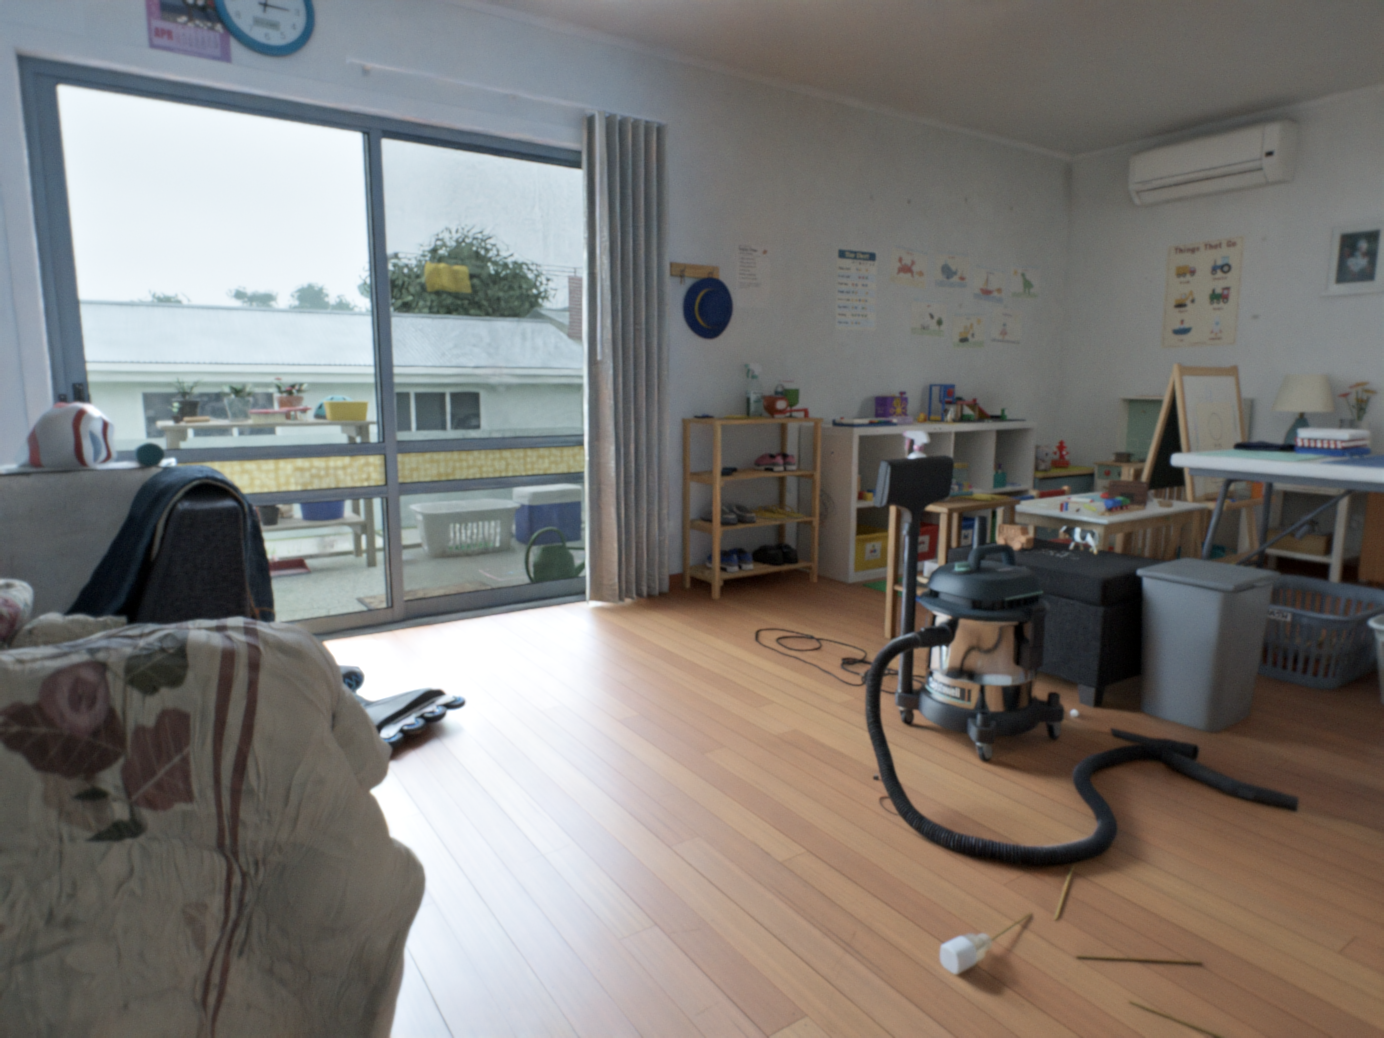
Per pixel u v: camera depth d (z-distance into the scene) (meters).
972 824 1.913
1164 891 1.664
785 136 4.150
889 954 1.477
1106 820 1.858
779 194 4.174
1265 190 4.554
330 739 0.632
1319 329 4.401
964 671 2.266
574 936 1.521
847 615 3.630
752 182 4.076
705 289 3.955
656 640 3.266
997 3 3.250
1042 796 2.045
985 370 5.220
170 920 0.569
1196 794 2.058
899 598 3.921
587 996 1.372
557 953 1.475
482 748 2.298
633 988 1.391
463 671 2.907
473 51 3.272
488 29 3.293
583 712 2.551
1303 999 1.373
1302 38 3.564
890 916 1.582
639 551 3.820
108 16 2.643
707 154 3.916
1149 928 1.550
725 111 3.941
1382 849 1.818
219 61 2.818
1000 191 5.087
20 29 2.522
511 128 3.381
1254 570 2.508
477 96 3.302
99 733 0.548
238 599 1.548
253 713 0.592
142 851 0.560
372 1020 0.638
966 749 2.306
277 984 0.628
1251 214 4.619
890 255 4.647
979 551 2.310
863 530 4.580
